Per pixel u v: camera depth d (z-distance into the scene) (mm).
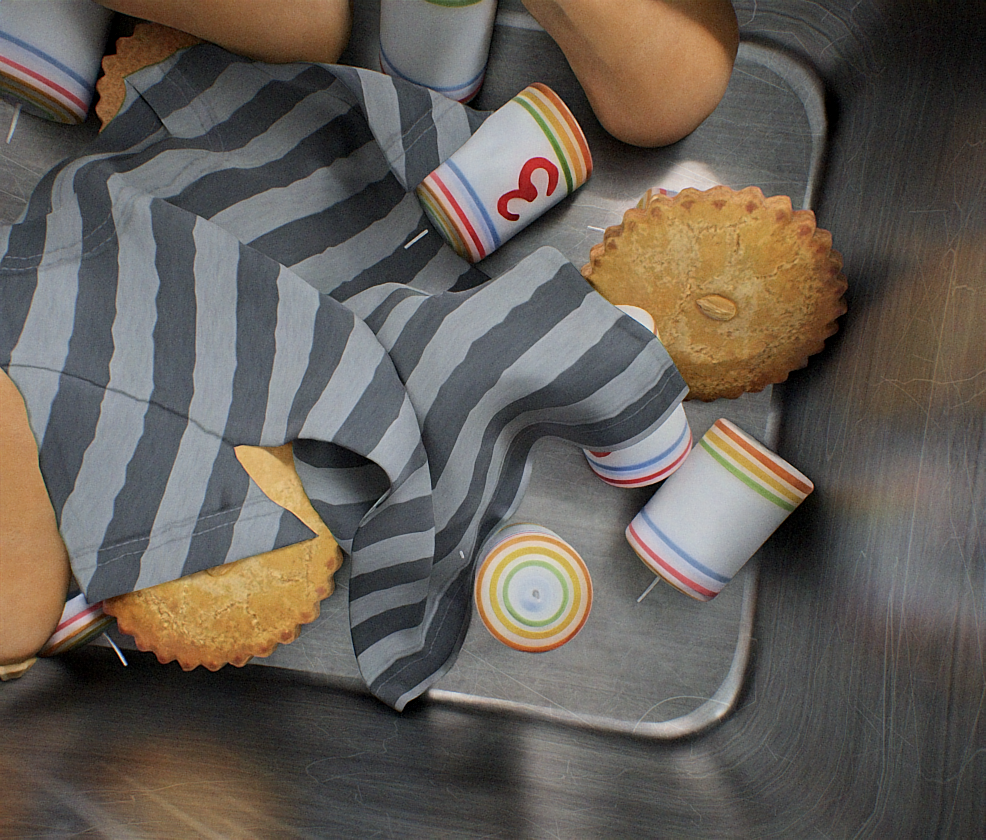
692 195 345
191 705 372
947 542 283
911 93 358
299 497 350
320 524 352
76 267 351
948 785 270
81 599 368
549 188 383
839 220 396
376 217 412
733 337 371
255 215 356
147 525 345
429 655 411
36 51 379
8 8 375
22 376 324
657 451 369
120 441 339
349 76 356
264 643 356
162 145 357
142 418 346
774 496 357
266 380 351
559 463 419
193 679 402
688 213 346
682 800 354
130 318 347
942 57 341
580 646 415
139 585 347
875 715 309
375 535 354
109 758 318
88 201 343
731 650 416
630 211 359
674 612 416
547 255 344
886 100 377
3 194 423
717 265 351
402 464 325
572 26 352
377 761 341
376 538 356
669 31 356
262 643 356
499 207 377
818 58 414
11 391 320
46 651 370
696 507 365
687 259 353
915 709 288
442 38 357
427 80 377
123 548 345
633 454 368
